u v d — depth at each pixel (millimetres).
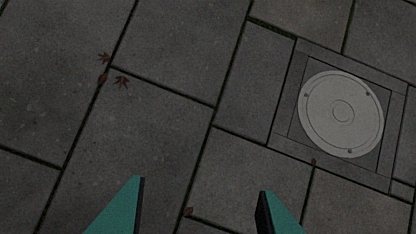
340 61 1697
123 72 1512
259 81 1603
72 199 1361
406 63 1759
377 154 1624
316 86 1646
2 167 1346
